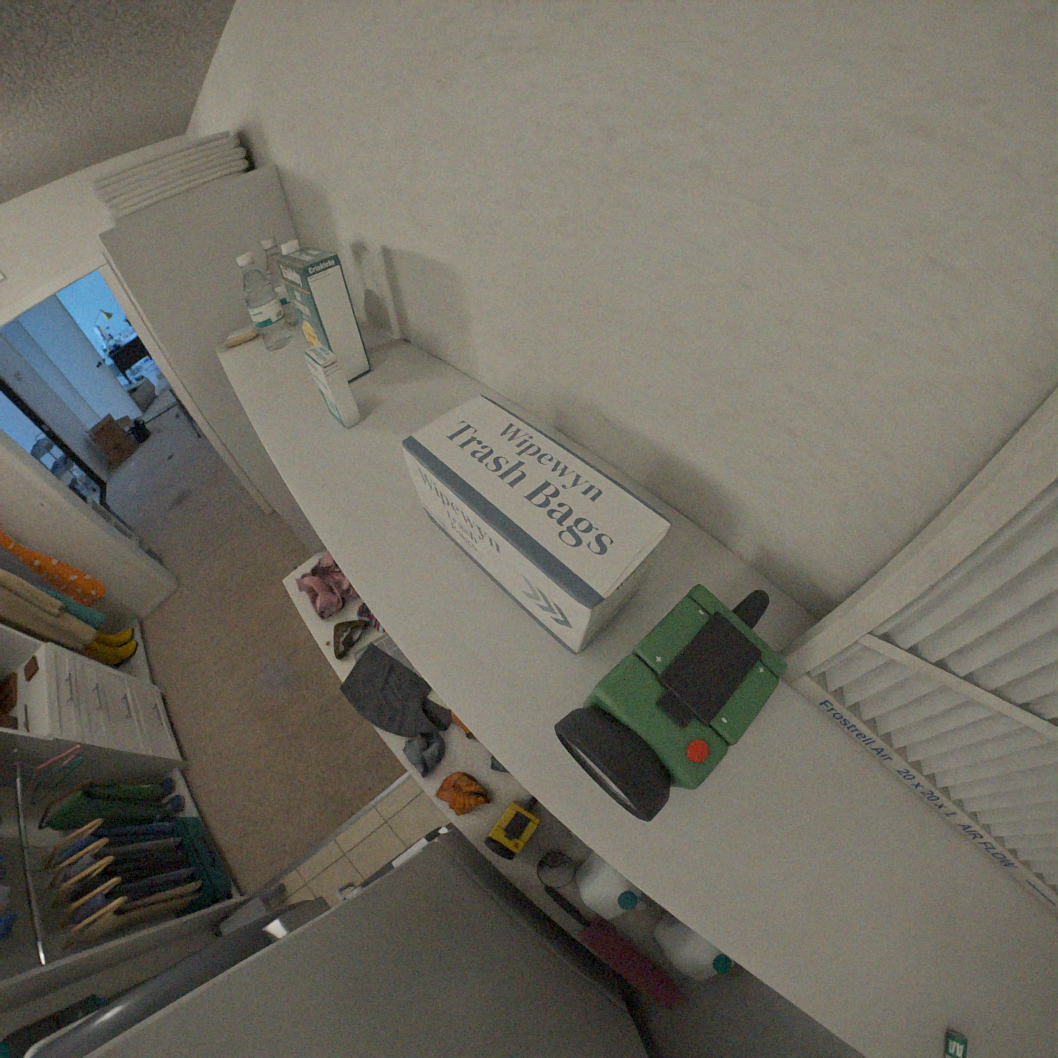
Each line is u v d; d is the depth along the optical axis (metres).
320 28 0.226
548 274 0.322
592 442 0.439
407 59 0.216
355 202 0.443
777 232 0.168
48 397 2.266
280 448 0.465
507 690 0.299
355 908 0.342
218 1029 0.106
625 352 0.323
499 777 0.969
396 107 0.270
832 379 0.201
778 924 0.178
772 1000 0.398
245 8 0.248
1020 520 0.111
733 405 0.276
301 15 0.221
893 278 0.135
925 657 0.184
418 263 0.447
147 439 3.332
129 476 2.981
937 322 0.129
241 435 0.895
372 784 1.659
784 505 0.292
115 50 0.231
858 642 0.224
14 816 0.646
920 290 0.127
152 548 2.449
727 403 0.279
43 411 2.119
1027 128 0.052
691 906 0.196
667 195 0.198
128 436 3.117
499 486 0.281
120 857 0.793
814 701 0.274
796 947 0.164
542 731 0.281
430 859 0.665
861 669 0.230
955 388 0.139
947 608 0.163
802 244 0.162
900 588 0.180
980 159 0.071
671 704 0.210
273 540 2.499
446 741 1.024
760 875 0.203
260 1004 0.142
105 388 3.124
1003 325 0.102
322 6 0.201
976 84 0.055
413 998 0.258
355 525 0.391
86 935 0.531
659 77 0.139
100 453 3.052
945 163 0.082
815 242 0.155
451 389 0.522
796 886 0.193
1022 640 0.124
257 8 0.239
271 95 0.371
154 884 0.841
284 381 0.564
